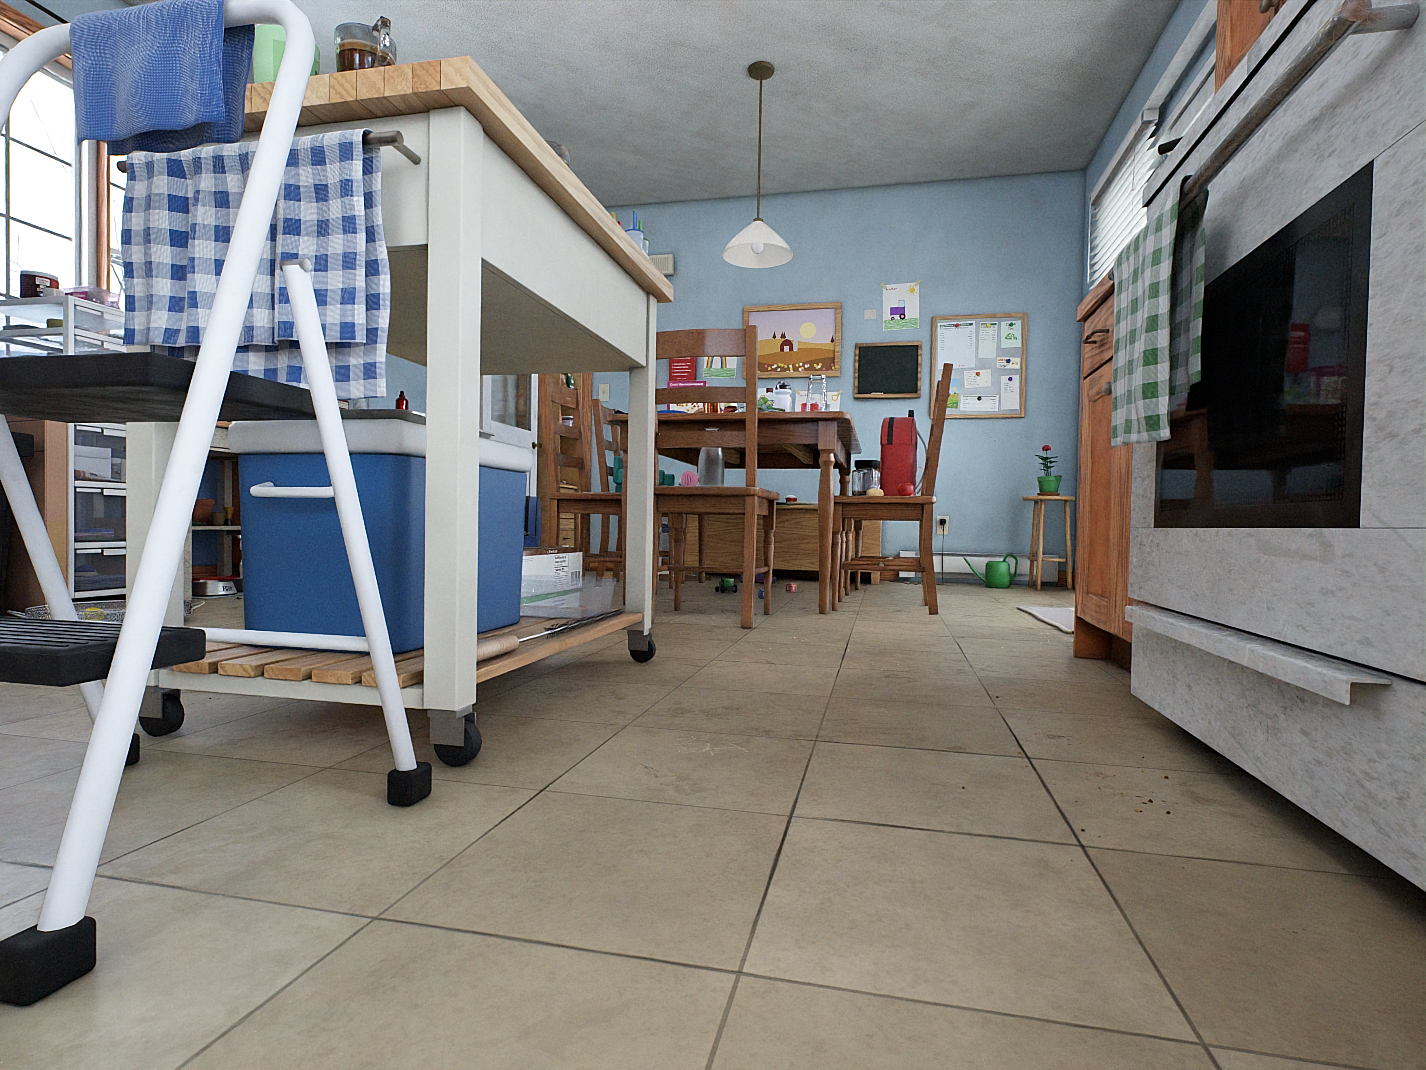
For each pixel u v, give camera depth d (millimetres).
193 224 960
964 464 4513
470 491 994
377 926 600
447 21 3149
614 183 4625
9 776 923
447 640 974
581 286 1353
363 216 912
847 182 4551
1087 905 656
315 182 928
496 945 576
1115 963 568
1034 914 638
